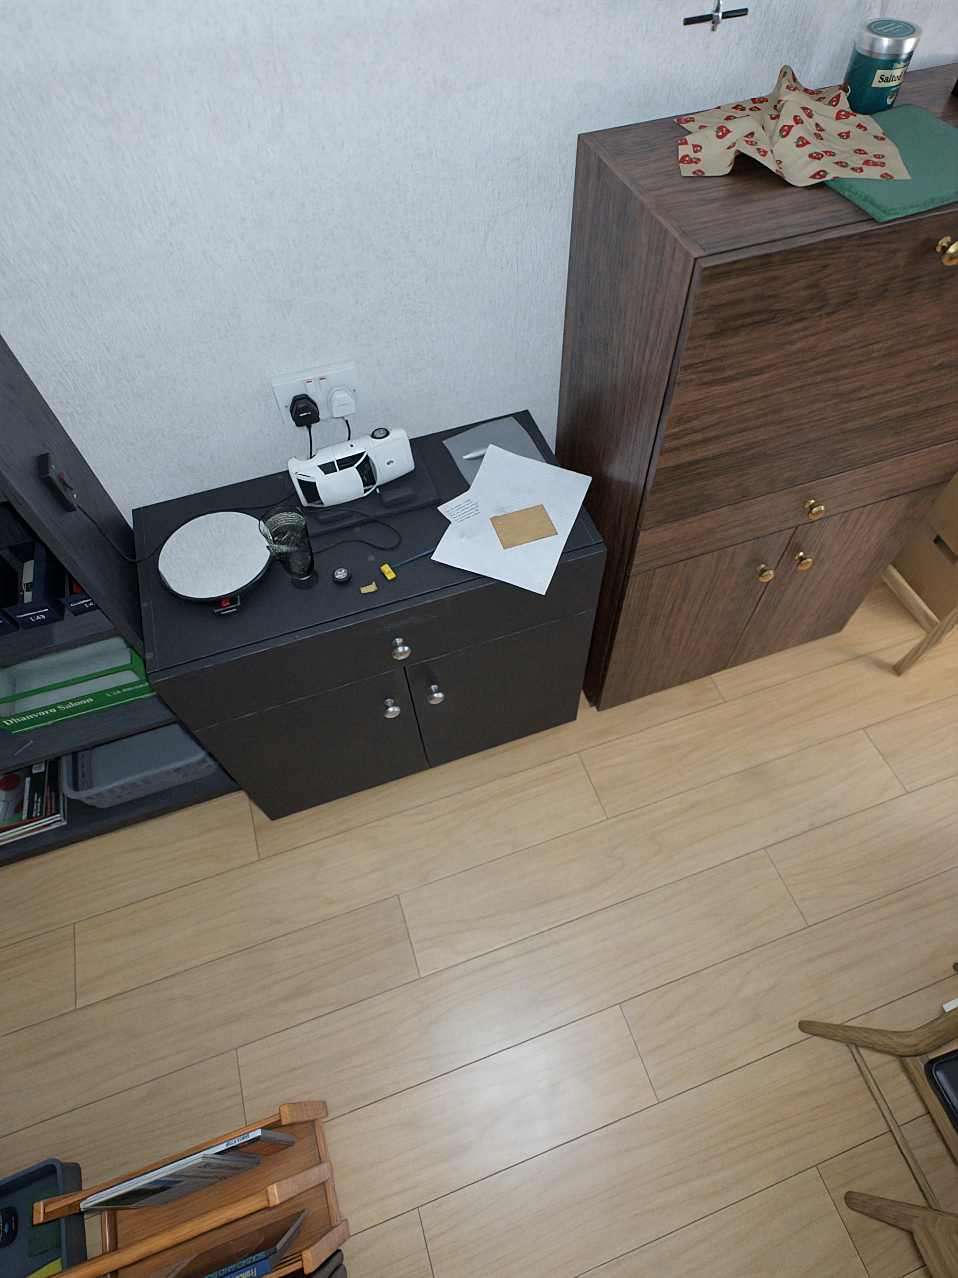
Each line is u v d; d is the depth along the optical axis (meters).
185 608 1.187
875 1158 1.367
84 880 1.696
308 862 1.706
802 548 1.480
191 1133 1.417
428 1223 1.331
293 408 1.217
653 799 1.770
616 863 1.686
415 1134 1.407
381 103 0.933
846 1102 1.418
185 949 1.606
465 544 1.243
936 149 0.955
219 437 1.257
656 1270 1.287
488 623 1.300
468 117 0.981
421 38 0.892
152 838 1.748
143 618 1.178
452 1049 1.485
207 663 1.129
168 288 1.029
